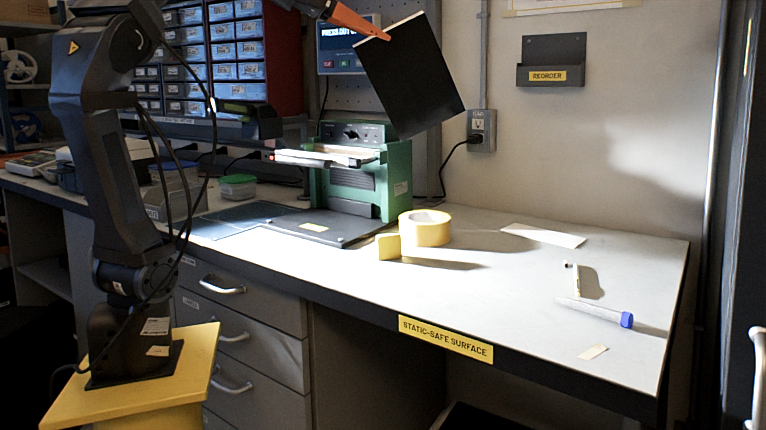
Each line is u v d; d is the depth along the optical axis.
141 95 1.951
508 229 1.113
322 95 1.582
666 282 0.828
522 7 1.187
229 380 1.101
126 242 0.536
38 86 2.577
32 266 1.993
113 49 0.497
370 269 0.898
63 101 0.492
